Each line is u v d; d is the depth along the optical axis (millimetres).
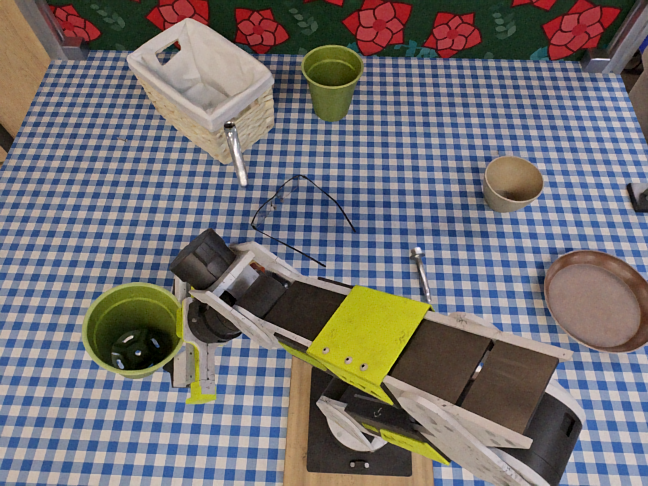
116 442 651
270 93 842
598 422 660
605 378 690
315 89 854
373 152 899
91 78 1001
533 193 797
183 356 541
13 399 680
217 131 790
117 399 679
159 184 865
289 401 665
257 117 863
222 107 762
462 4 913
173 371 554
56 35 981
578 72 1001
